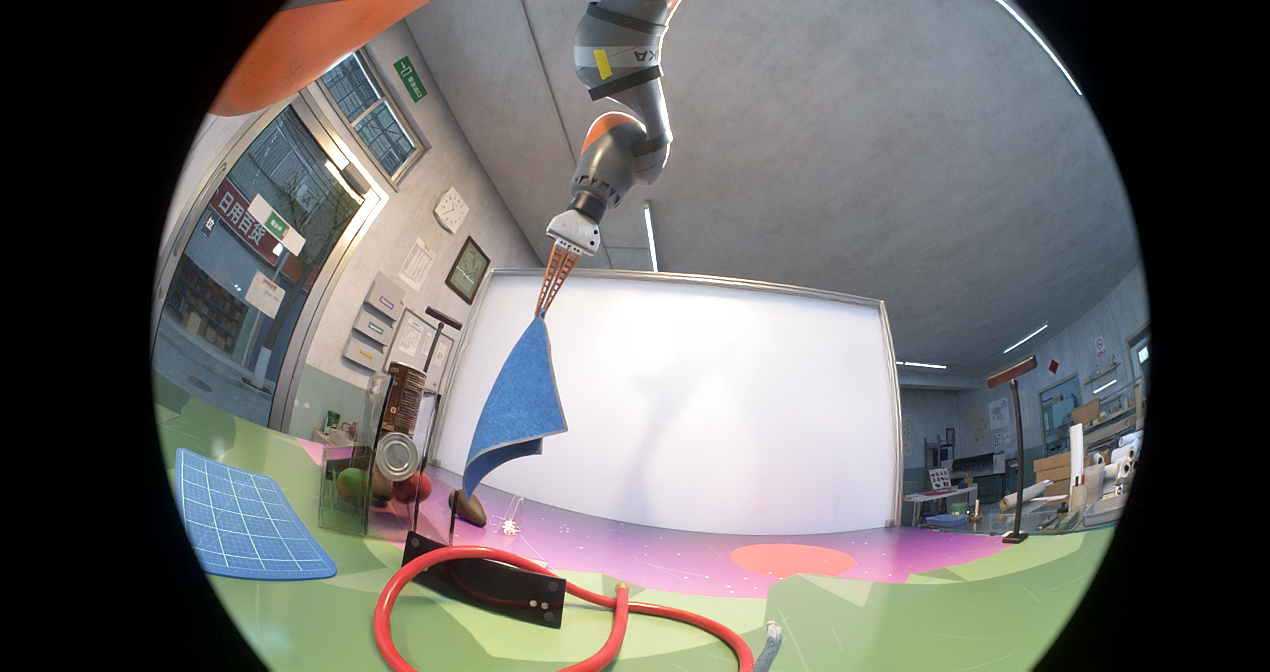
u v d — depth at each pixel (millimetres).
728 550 633
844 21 629
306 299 744
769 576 443
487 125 1504
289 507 150
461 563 237
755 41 910
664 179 1916
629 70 303
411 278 1434
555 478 933
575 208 448
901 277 2255
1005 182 858
